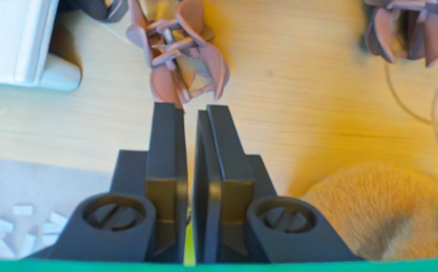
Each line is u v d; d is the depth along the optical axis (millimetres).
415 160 243
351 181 200
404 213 172
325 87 253
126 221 61
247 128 258
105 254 53
